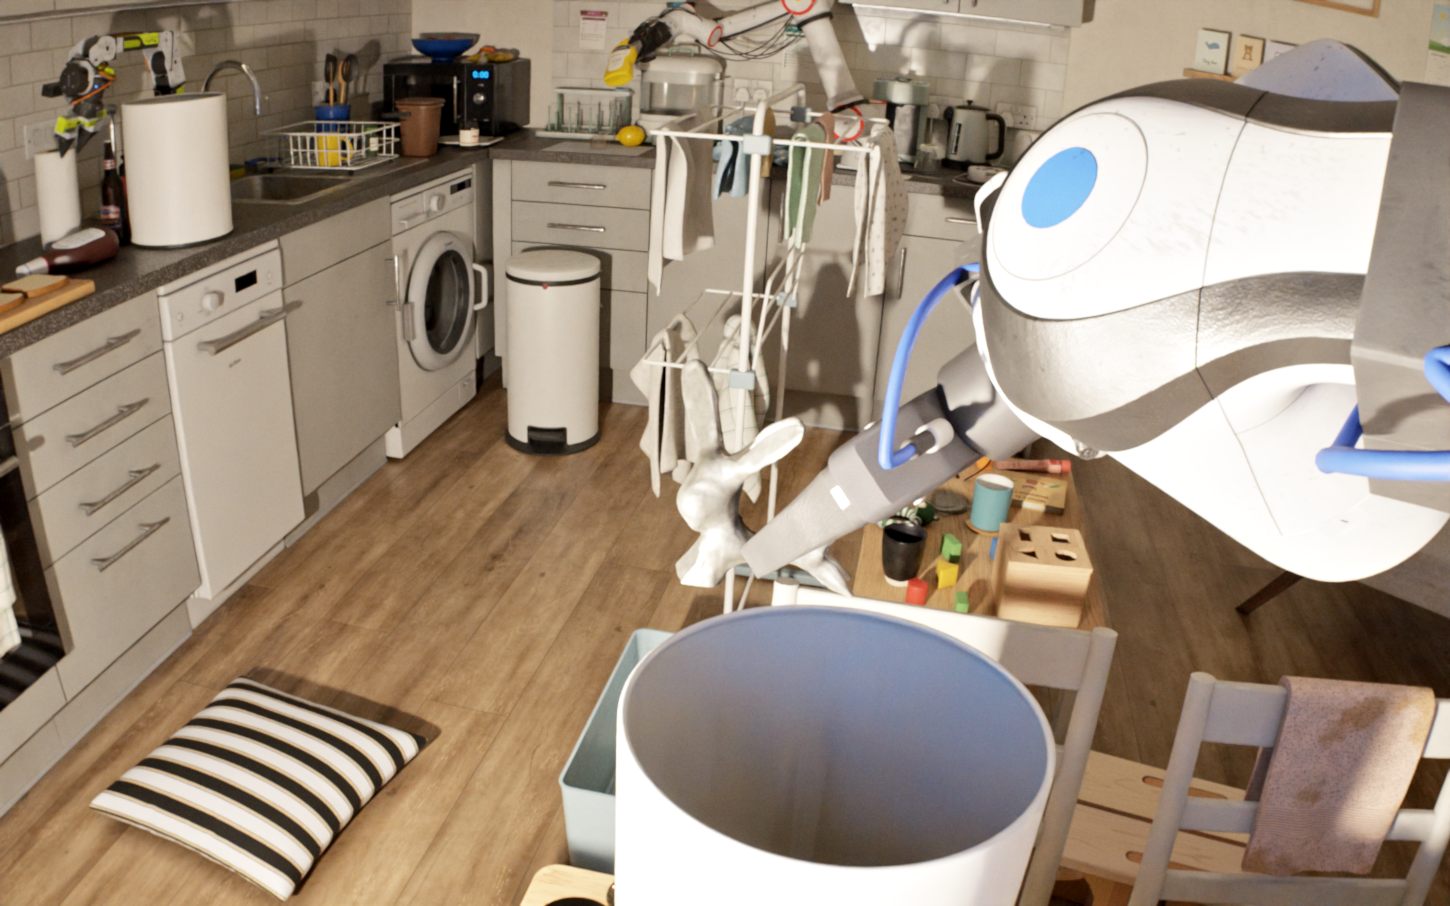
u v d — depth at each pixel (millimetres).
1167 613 2722
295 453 2625
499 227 3648
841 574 547
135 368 1974
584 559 2833
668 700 657
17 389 1641
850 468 418
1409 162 181
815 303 3547
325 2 3350
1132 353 231
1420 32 3284
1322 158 204
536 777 2030
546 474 3299
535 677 2335
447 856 1809
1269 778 965
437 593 2625
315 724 1919
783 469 3436
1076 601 1841
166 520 2135
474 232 3612
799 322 3583
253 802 1707
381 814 1889
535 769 2052
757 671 697
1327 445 250
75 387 1799
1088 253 236
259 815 1688
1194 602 2779
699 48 3836
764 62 3815
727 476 506
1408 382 181
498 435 3554
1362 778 948
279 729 1879
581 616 2578
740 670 691
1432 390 179
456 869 1782
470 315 3577
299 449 2667
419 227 3198
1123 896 1414
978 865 484
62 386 1761
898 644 684
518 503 3107
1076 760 1062
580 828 1736
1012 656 1066
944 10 3332
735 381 1963
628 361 3753
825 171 2184
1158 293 224
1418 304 174
